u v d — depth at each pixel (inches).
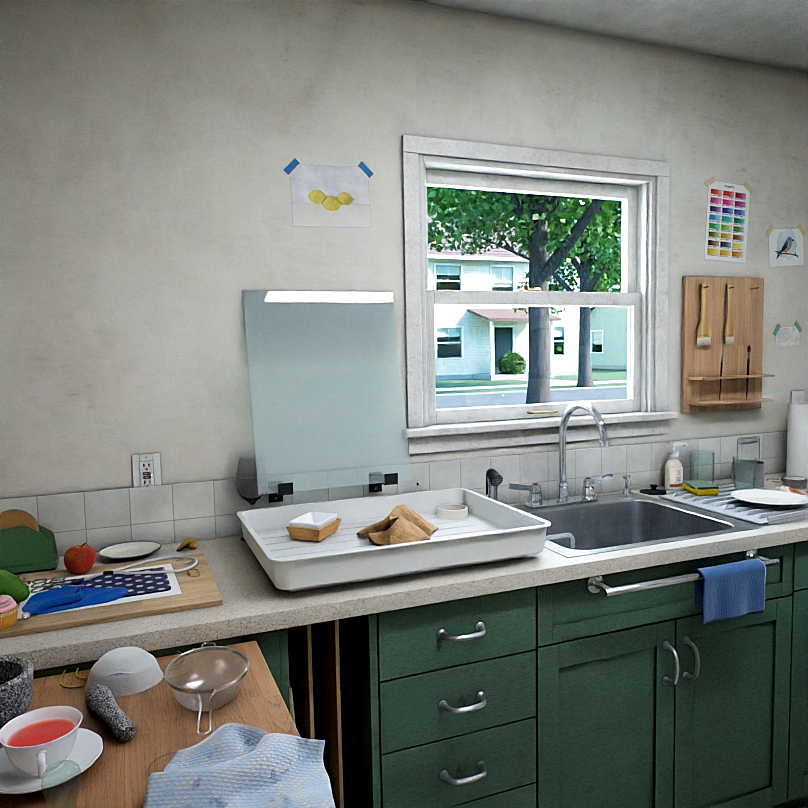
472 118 84.41
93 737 39.29
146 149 71.08
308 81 76.73
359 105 79.07
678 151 96.39
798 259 106.28
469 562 62.35
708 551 70.79
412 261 82.27
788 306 106.23
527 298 90.50
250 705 43.91
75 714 38.49
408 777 60.81
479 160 85.16
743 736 76.31
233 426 76.26
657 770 71.55
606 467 95.06
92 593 57.09
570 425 90.71
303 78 76.51
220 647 46.63
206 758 37.54
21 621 52.05
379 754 59.70
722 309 100.41
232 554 69.79
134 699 44.95
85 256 69.65
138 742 39.98
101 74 69.07
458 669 61.94
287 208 76.83
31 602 55.37
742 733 76.22
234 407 76.16
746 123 100.62
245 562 67.07
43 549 65.56
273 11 74.83
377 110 79.90
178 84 71.79
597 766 68.99
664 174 95.18
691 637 72.05
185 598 56.25
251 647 52.48
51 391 69.35
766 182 102.83
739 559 73.84
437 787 61.97
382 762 59.77
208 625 52.46
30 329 68.28
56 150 68.06
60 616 52.90
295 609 54.91
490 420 89.69
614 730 69.48
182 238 72.96
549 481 91.75
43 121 67.48
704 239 99.18
